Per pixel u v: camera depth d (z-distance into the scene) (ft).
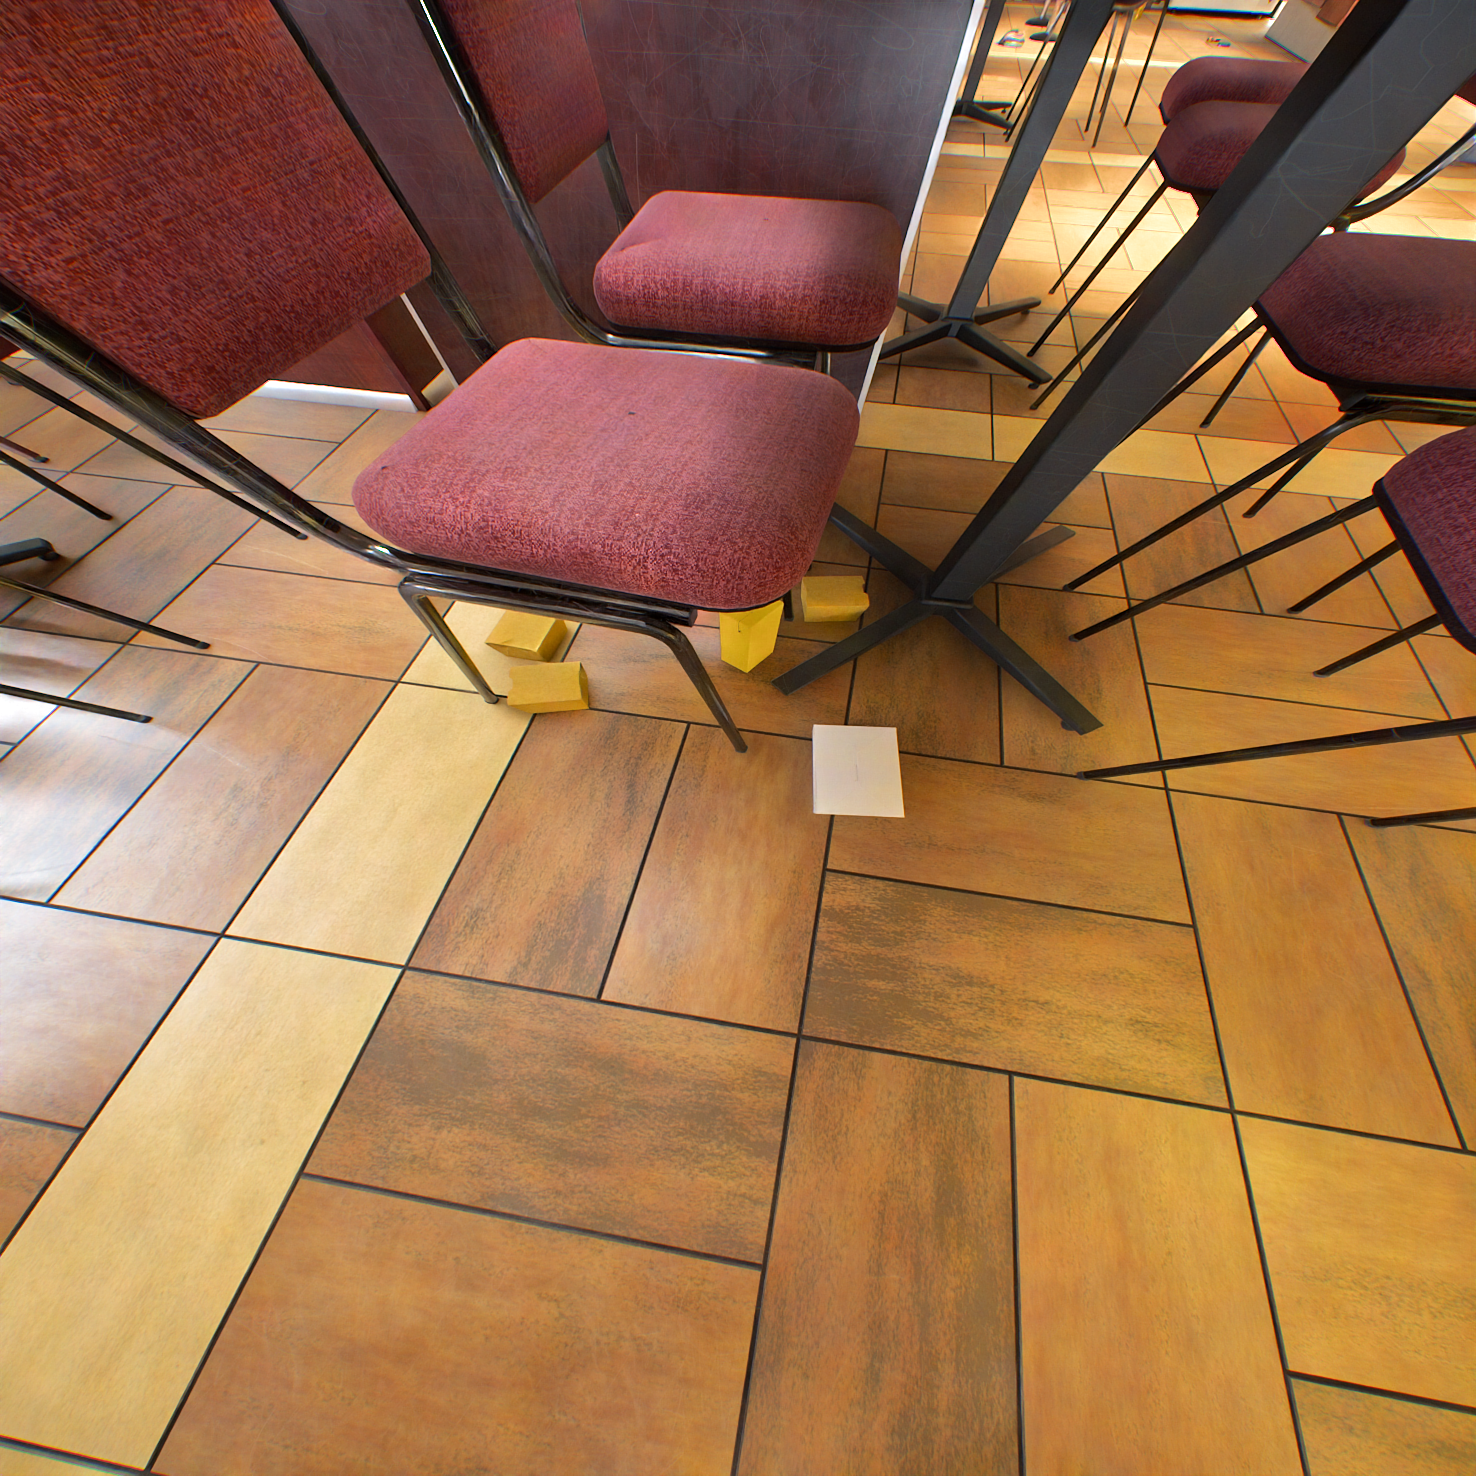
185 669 2.514
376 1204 1.548
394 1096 1.681
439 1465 1.302
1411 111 0.855
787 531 0.967
